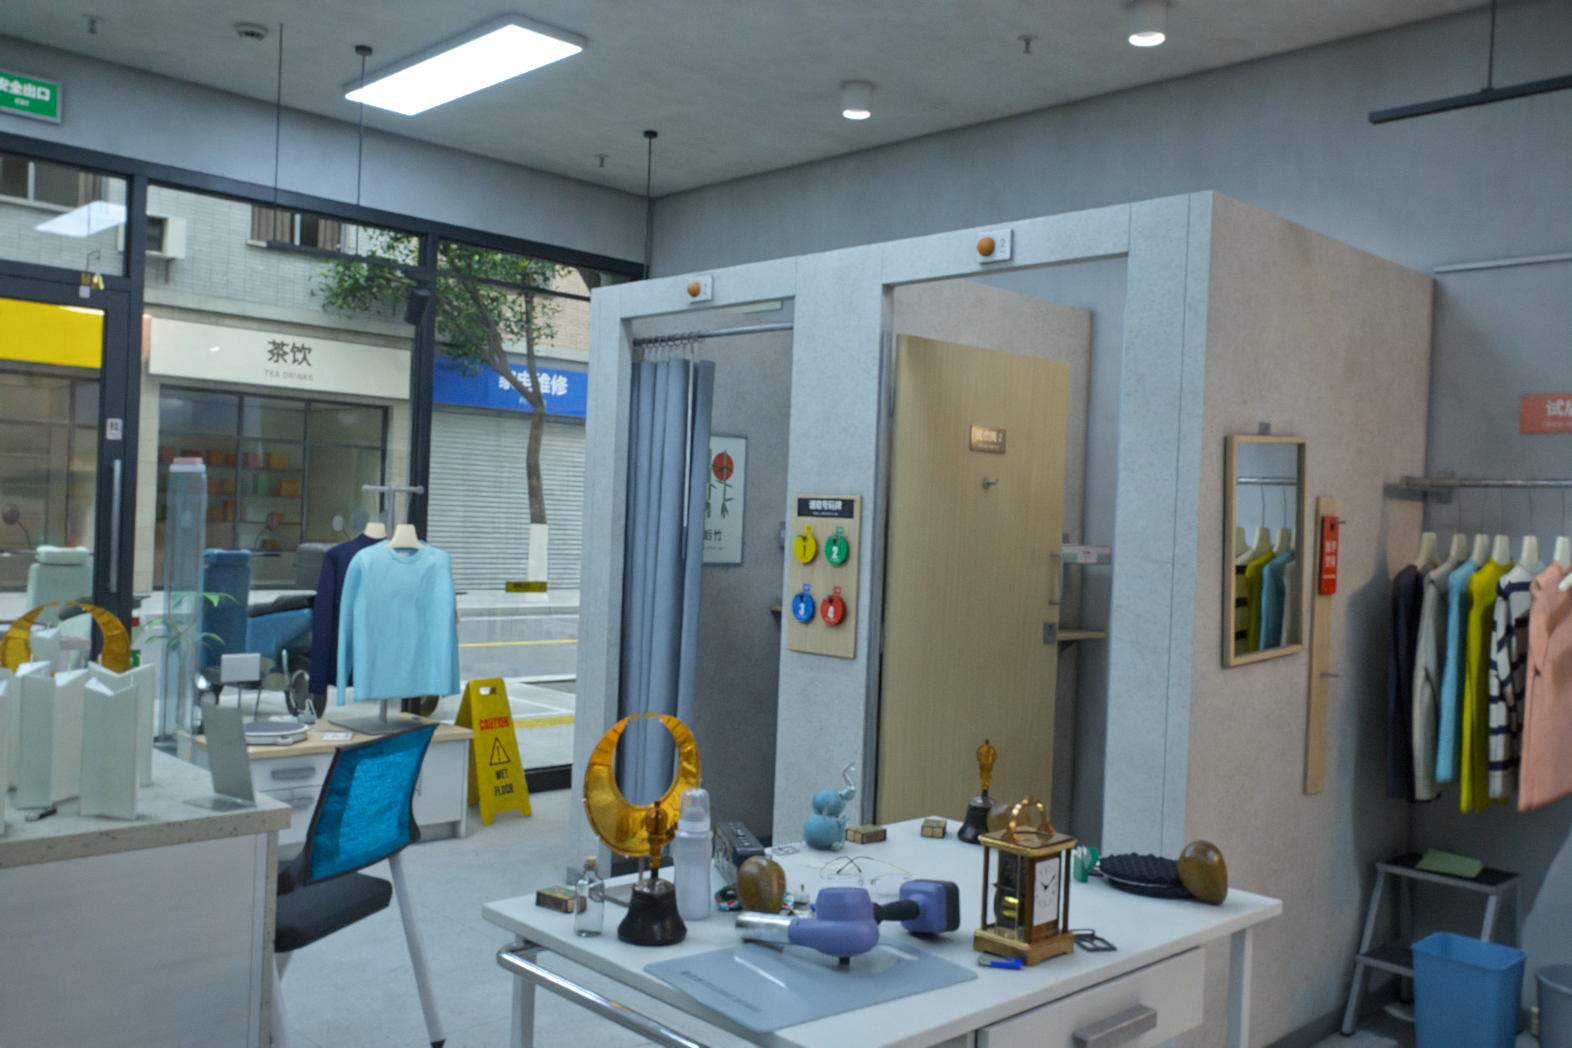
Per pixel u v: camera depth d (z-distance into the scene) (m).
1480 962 3.506
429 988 3.265
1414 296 4.024
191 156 5.313
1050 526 4.453
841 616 3.965
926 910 1.800
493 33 4.487
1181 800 3.199
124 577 5.203
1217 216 3.198
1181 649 3.208
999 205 5.316
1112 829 3.332
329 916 2.971
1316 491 3.616
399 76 4.991
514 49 4.643
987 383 4.212
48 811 1.982
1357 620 3.825
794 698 4.146
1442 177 4.115
